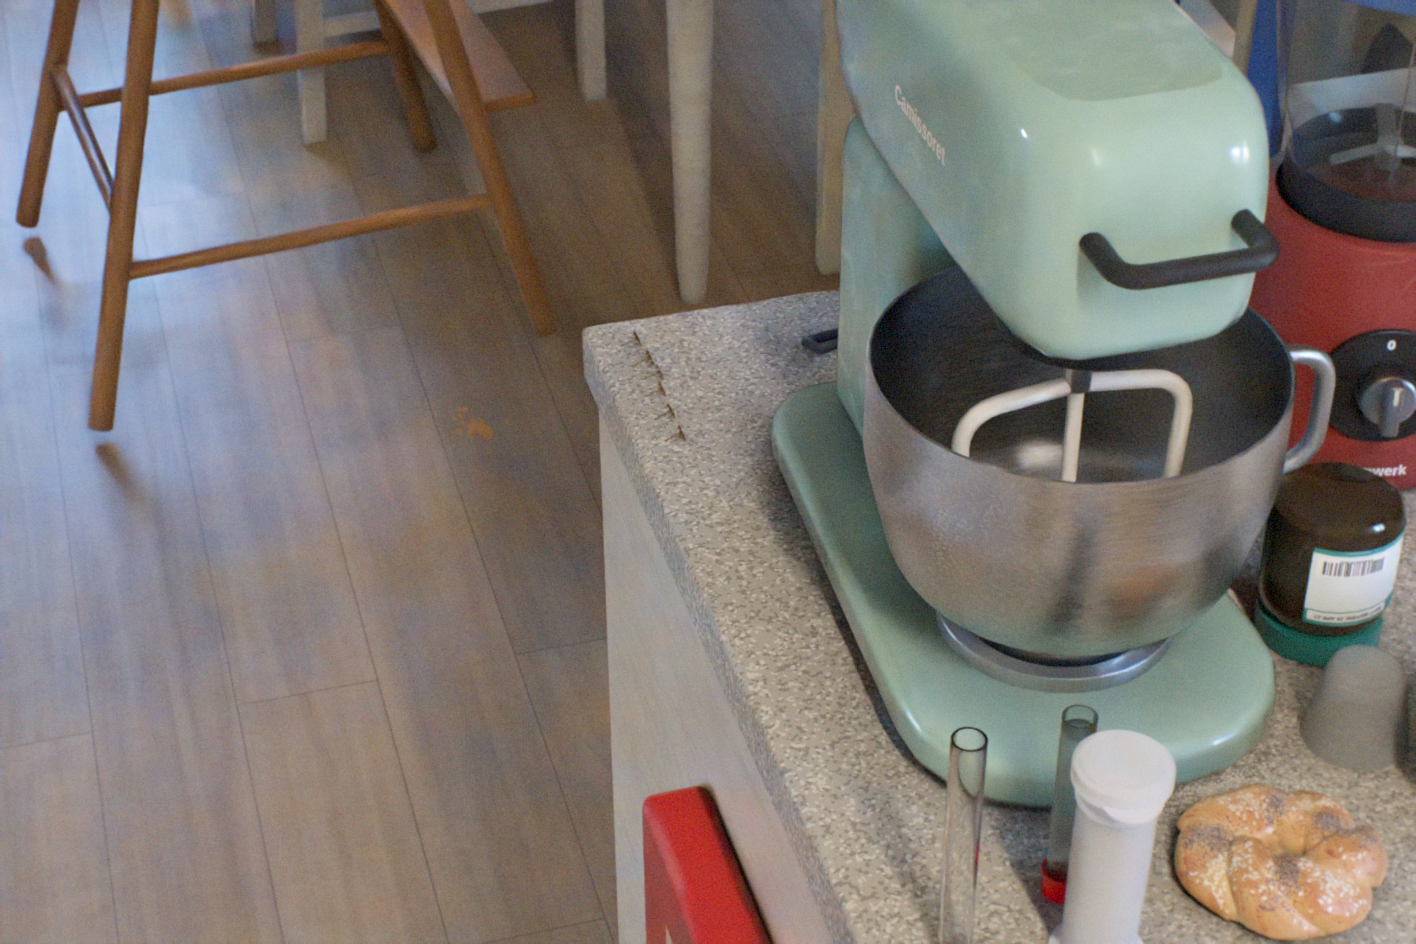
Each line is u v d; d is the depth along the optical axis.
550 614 2.768
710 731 1.382
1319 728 1.245
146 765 2.573
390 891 2.425
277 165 3.603
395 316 3.271
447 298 3.306
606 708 2.640
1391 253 1.315
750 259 3.381
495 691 2.663
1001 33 1.094
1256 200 1.061
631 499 1.495
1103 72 1.063
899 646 1.246
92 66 3.863
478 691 2.663
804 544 1.370
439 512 2.922
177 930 2.385
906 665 1.234
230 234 3.445
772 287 3.323
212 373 3.164
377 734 2.609
